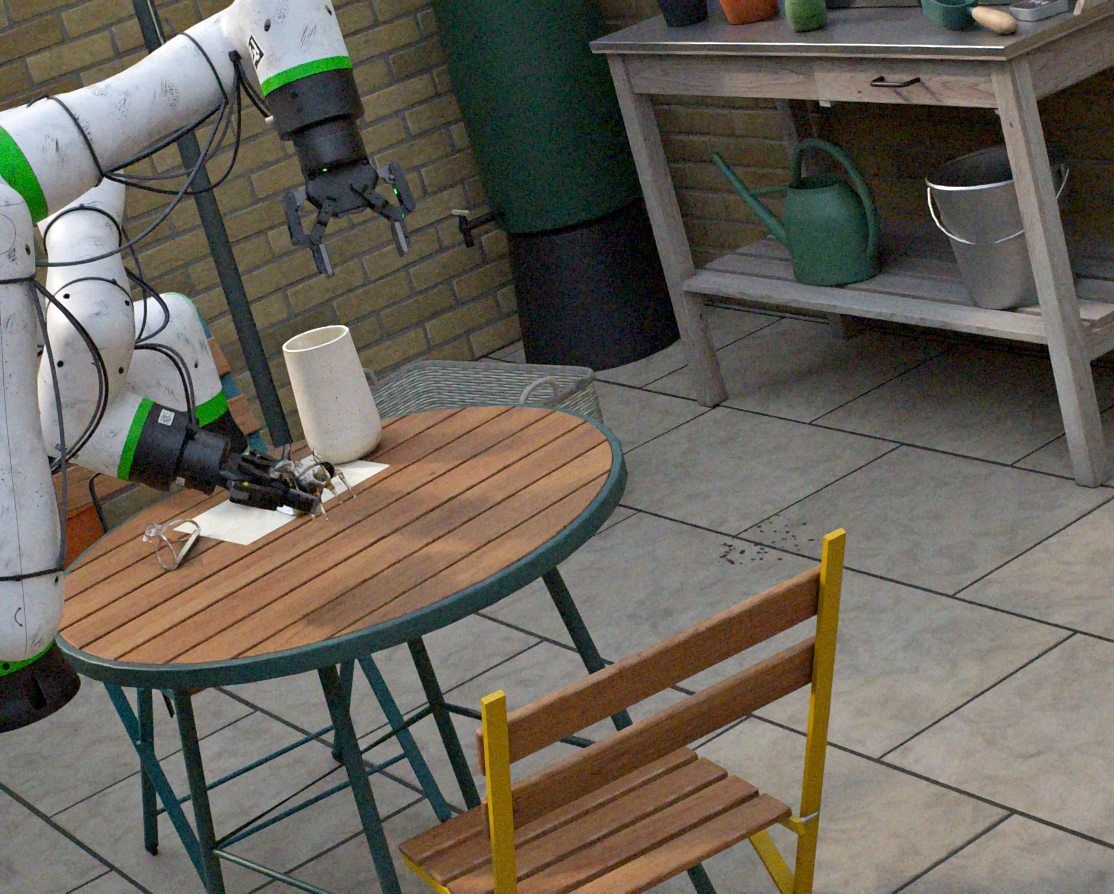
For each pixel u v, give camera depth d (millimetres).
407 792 3927
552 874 2625
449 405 5197
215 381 3409
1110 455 4441
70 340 2730
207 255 5617
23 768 4424
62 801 4243
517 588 2771
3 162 2589
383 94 5811
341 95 2599
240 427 3812
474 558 2822
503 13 5444
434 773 3963
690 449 5070
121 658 2820
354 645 2705
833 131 5324
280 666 2712
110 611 2978
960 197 4372
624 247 5685
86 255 2816
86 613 2994
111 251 2607
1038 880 3170
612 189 5626
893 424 4890
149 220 5519
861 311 4690
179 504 3299
